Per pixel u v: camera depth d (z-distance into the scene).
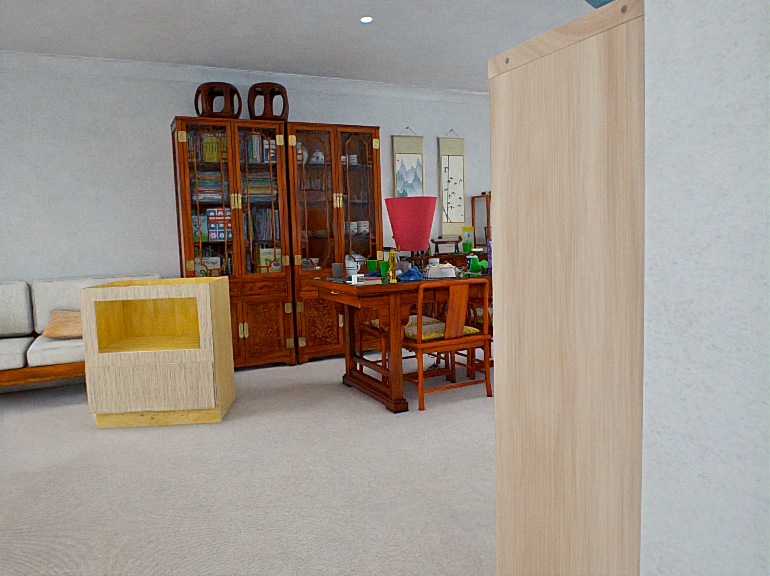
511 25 4.101
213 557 2.047
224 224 4.724
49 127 4.458
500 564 1.196
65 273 4.580
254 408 3.837
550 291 1.004
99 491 2.619
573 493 0.986
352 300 3.625
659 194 0.730
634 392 0.855
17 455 3.094
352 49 4.529
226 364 3.841
